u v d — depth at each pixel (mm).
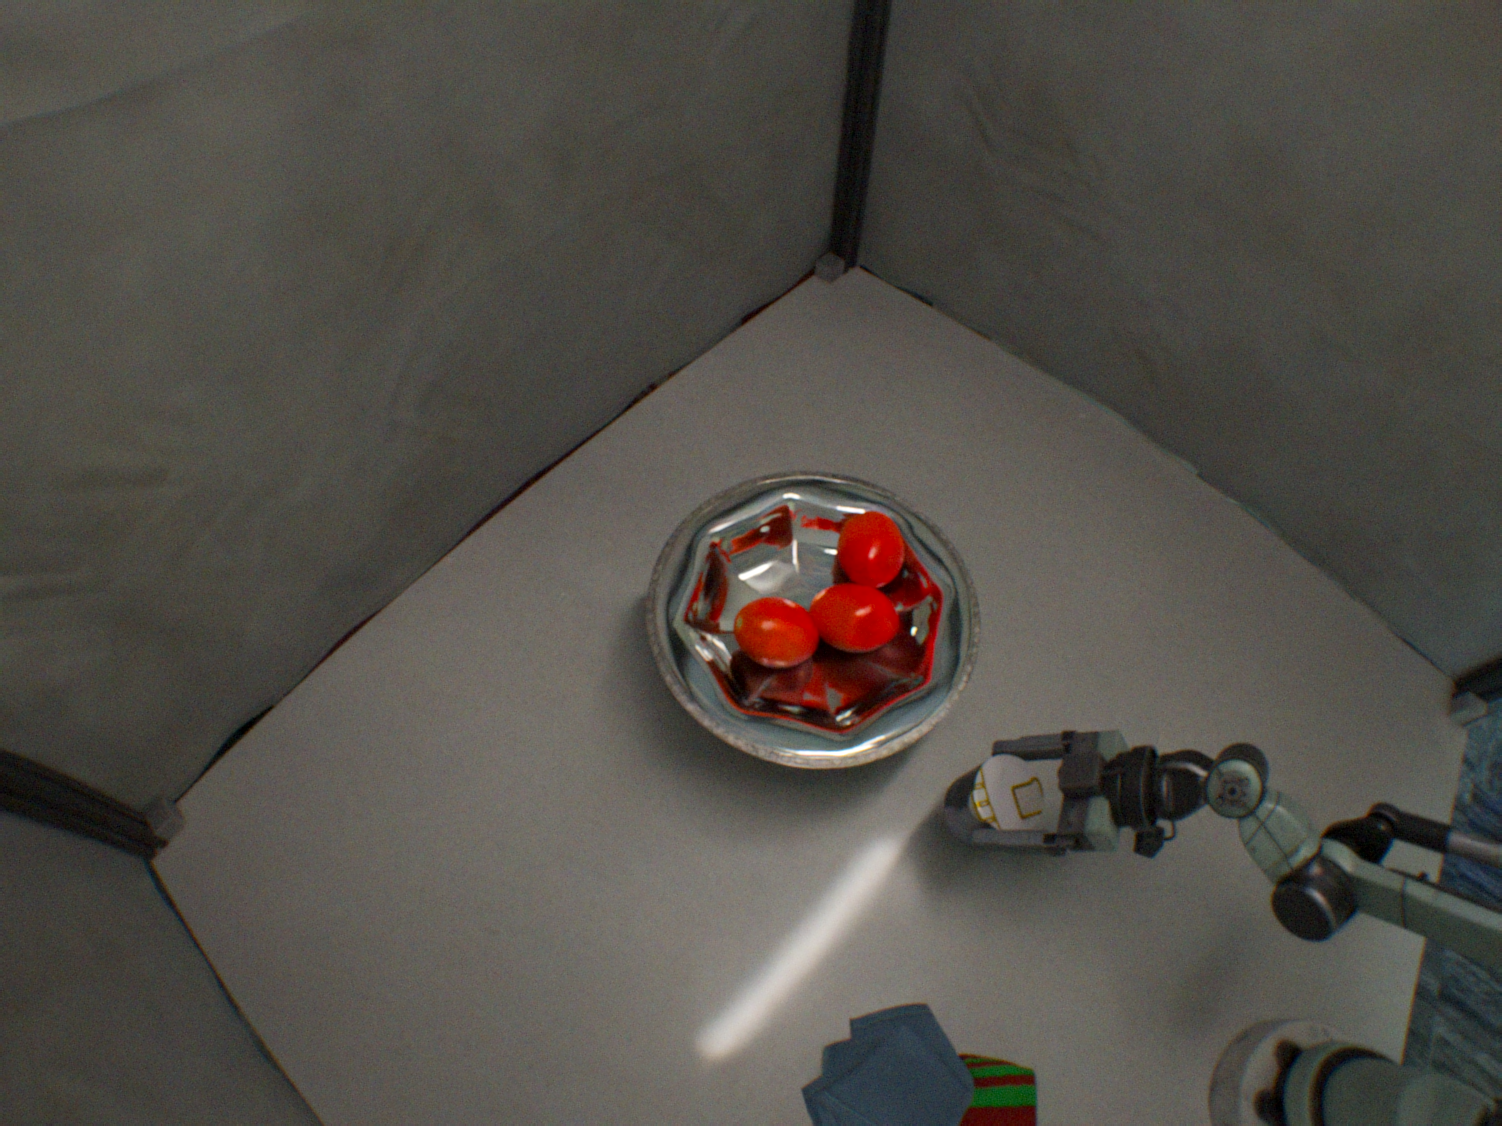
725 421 892
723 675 577
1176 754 461
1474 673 688
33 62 278
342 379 563
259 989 538
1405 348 578
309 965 557
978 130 792
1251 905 595
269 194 417
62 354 355
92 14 283
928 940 597
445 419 689
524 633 743
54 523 402
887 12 734
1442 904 316
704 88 667
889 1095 509
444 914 596
